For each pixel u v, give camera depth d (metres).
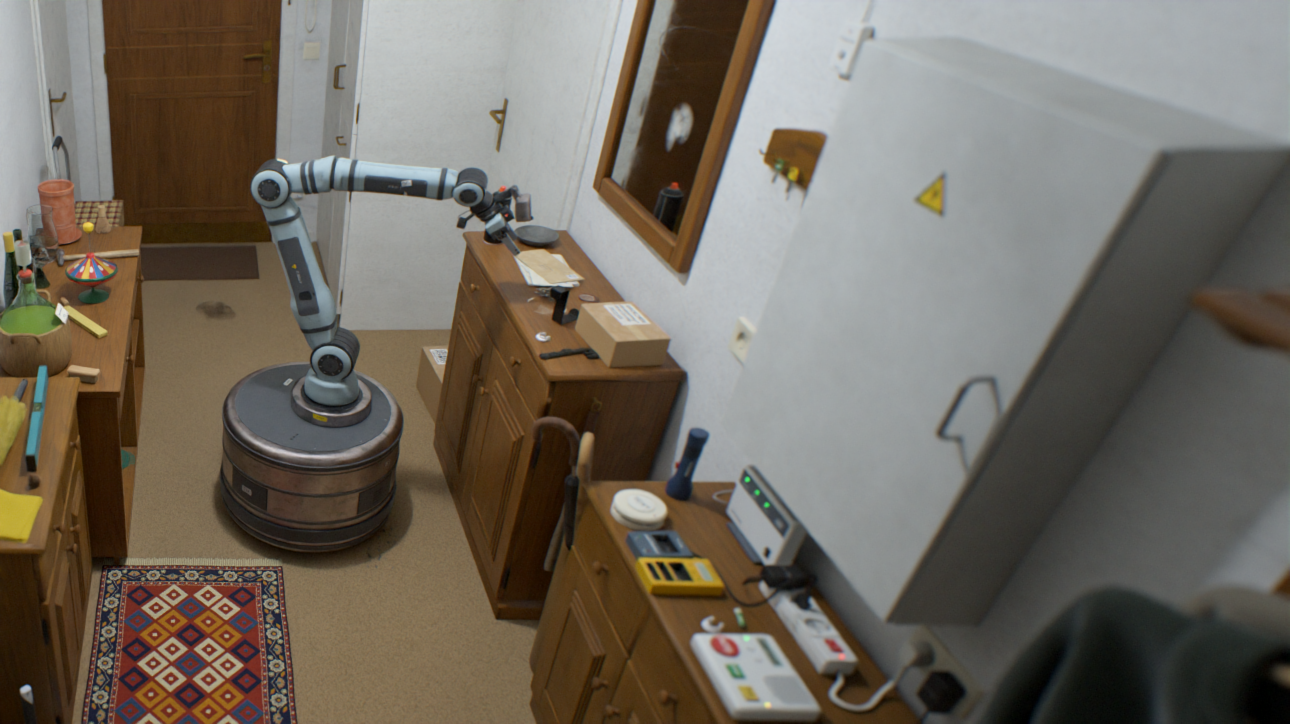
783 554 1.788
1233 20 1.080
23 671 2.230
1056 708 0.990
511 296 2.646
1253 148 1.019
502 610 2.764
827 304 1.575
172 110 4.783
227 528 3.178
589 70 2.812
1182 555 1.139
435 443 3.497
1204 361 1.113
